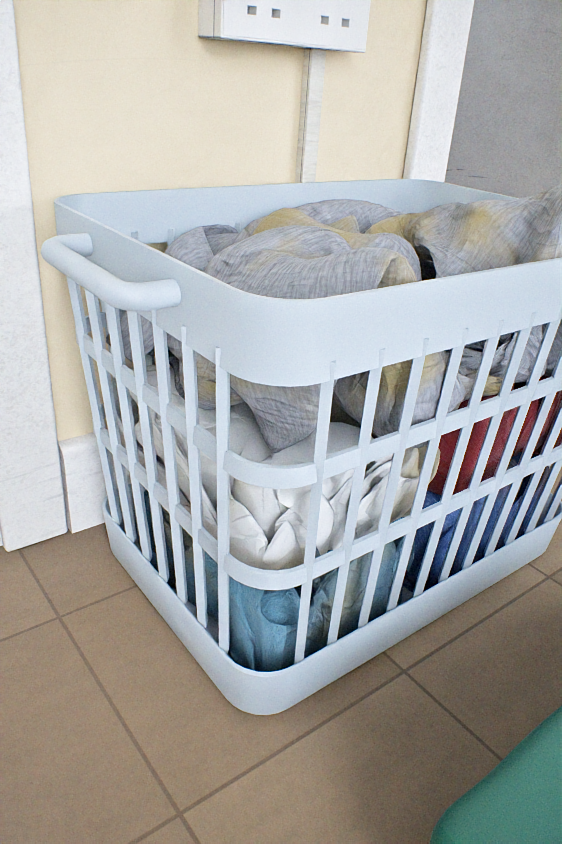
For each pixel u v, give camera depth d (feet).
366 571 1.544
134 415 1.718
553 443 1.657
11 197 1.488
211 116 1.746
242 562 1.329
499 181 4.925
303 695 1.478
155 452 1.553
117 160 1.645
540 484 1.925
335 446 1.413
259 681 1.372
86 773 1.315
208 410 1.522
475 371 1.450
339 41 1.757
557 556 2.035
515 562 1.897
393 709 1.501
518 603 1.838
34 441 1.782
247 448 1.394
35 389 1.721
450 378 1.221
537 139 4.603
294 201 1.923
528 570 1.968
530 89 4.552
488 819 0.901
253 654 1.456
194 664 1.579
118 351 1.385
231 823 1.246
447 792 1.329
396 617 1.574
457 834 0.884
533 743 1.021
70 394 1.840
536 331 1.495
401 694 1.539
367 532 1.461
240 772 1.340
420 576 1.582
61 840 1.195
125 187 1.687
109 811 1.250
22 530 1.876
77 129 1.555
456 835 0.883
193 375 1.134
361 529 1.441
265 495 1.263
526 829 0.902
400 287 1.019
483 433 1.549
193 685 1.524
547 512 1.917
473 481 1.502
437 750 1.414
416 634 1.711
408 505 1.524
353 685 1.554
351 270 1.117
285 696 1.428
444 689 1.560
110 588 1.787
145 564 1.652
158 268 1.115
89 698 1.473
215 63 1.691
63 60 1.473
